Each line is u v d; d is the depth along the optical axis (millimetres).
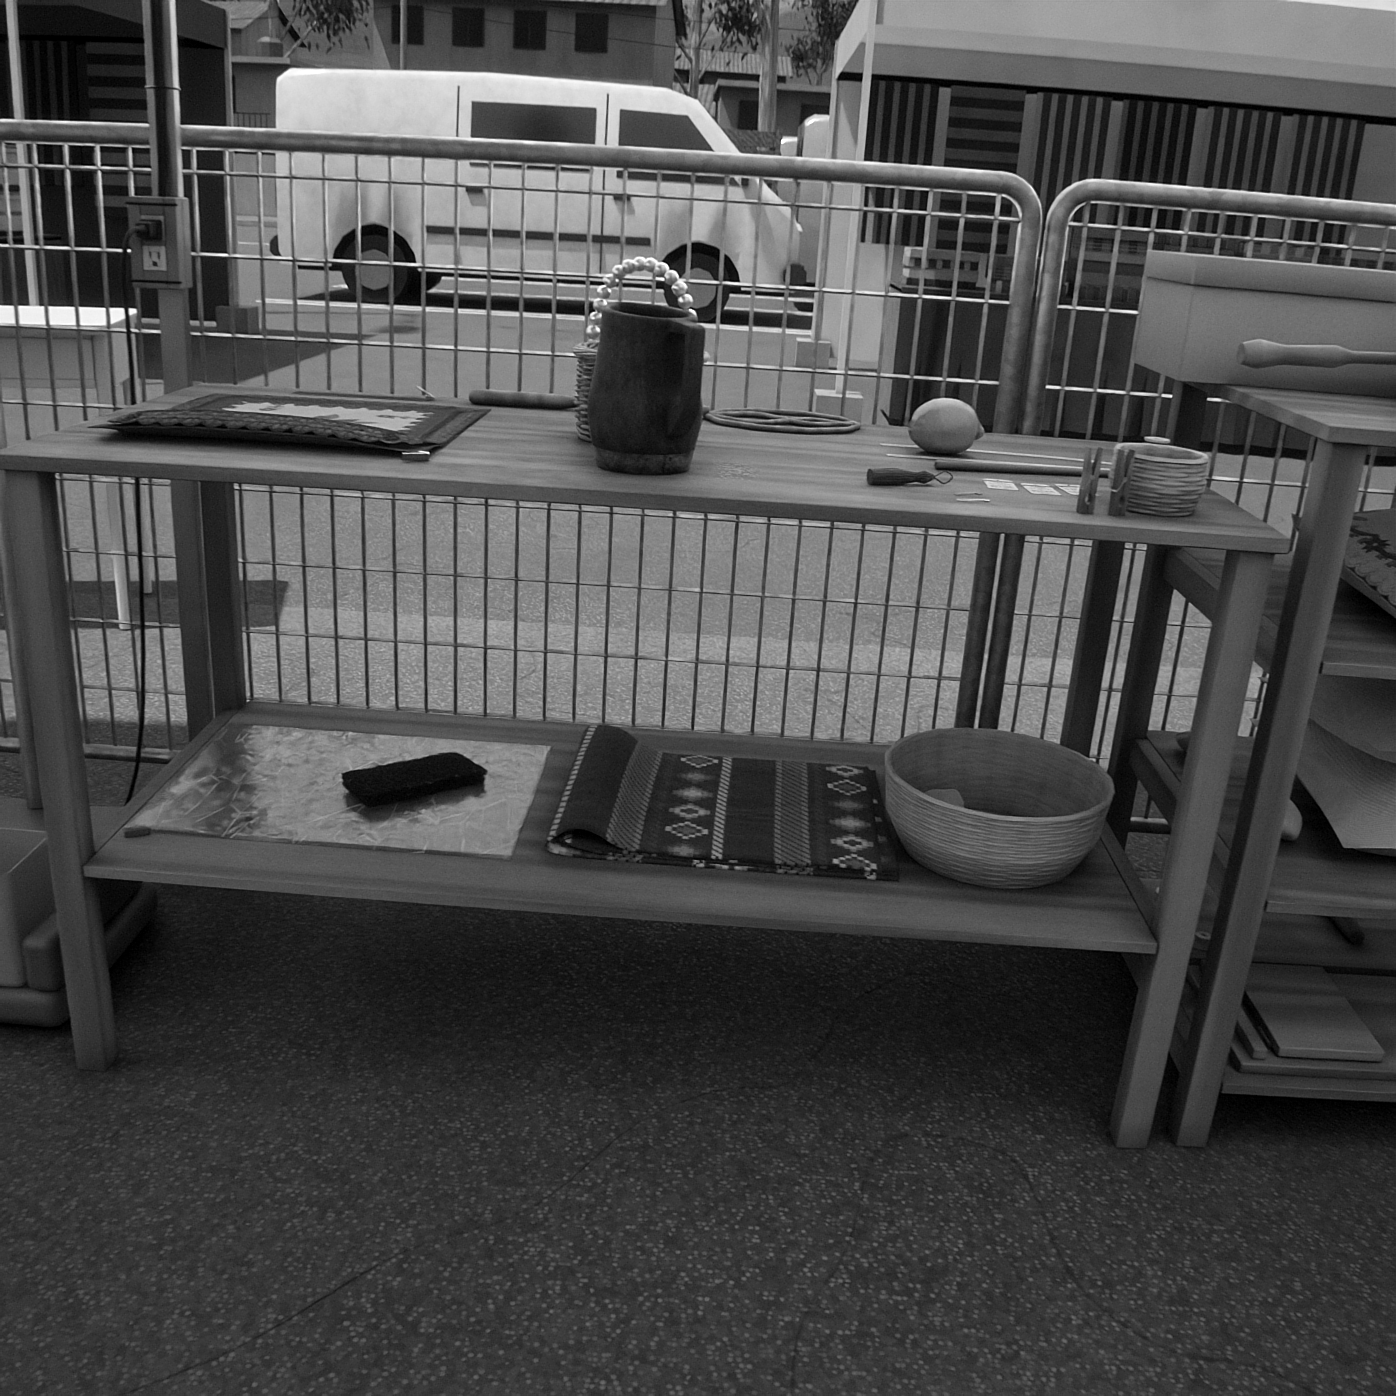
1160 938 1581
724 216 1968
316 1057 1764
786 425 1906
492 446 1612
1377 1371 1354
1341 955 1946
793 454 1683
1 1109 1617
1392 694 1707
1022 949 2142
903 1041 1883
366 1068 1750
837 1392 1304
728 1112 1712
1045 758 1869
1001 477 1623
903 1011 1955
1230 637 1449
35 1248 1408
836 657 3491
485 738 2054
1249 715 3261
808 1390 1305
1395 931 2023
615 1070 1781
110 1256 1407
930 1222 1541
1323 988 1822
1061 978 2065
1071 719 2061
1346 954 1949
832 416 1965
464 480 1414
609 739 1915
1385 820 1660
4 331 3024
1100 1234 1535
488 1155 1605
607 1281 1426
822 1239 1505
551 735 2082
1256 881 1560
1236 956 1595
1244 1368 1354
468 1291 1400
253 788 1835
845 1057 1839
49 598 1483
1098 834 1705
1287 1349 1380
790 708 3115
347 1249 1444
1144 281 1977
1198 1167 1655
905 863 1742
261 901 2138
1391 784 1714
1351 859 1689
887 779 1763
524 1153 1613
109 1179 1518
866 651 3554
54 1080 1678
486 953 2036
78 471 1422
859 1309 1409
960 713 2211
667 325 1443
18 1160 1534
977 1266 1477
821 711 3109
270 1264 1415
